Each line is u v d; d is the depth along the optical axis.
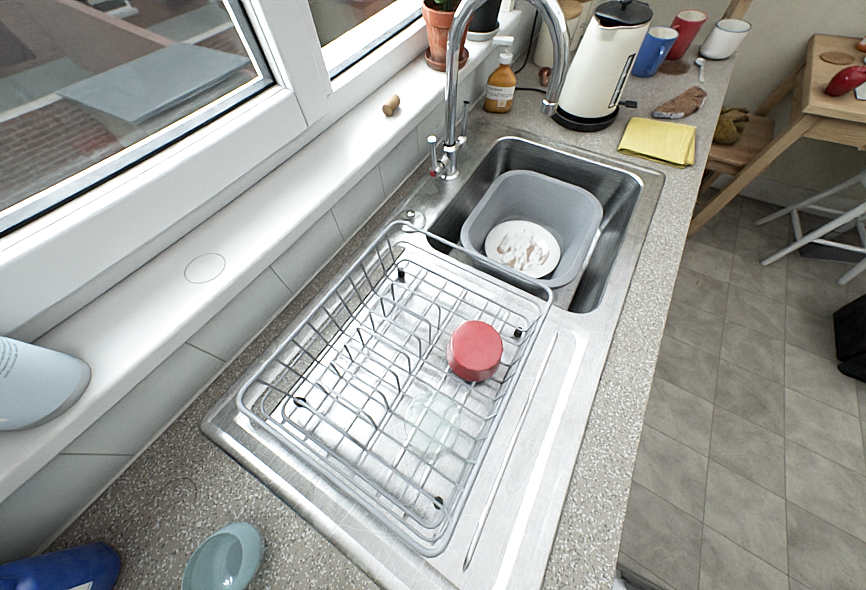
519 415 0.477
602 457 0.445
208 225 0.481
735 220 1.857
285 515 0.415
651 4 1.579
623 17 0.682
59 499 0.395
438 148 0.817
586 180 0.820
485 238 0.855
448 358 0.486
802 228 1.818
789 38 1.462
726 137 1.457
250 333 0.534
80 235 0.357
